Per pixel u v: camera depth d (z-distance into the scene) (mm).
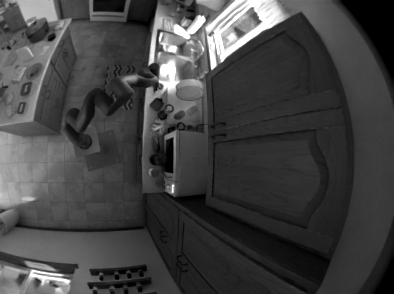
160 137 1211
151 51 1102
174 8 1122
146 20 1681
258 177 490
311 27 130
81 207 1760
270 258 299
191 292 669
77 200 1734
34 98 739
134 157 2022
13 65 523
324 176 244
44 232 1400
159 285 946
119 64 1786
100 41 1587
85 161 1757
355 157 232
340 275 177
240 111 566
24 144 1332
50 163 1546
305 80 254
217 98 705
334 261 247
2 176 1155
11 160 1236
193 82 1053
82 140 733
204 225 633
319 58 168
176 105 1242
